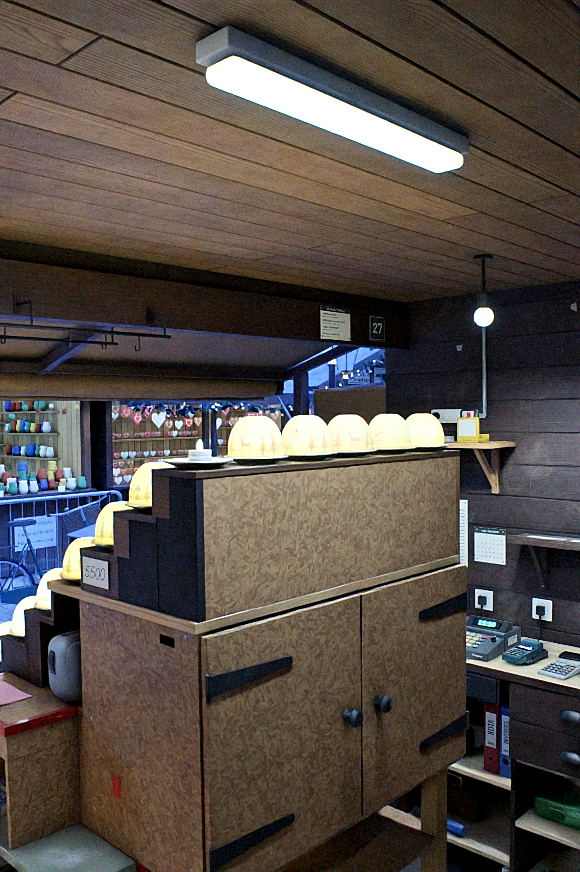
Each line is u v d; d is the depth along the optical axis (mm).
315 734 1388
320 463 1415
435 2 940
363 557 1511
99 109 1262
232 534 1263
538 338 3125
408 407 3584
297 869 1638
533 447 3155
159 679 1285
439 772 1760
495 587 3295
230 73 1011
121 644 1361
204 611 1221
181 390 3713
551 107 1273
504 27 1001
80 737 1474
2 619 6979
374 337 3370
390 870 1628
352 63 1108
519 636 3054
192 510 1213
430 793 1766
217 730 1219
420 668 1628
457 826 2996
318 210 1929
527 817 2814
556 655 2946
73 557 1500
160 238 2211
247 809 1268
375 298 3427
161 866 1301
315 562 1410
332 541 1444
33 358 3147
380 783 1532
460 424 3174
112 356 3346
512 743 2763
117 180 1654
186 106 1258
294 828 1351
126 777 1365
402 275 2864
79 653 1477
